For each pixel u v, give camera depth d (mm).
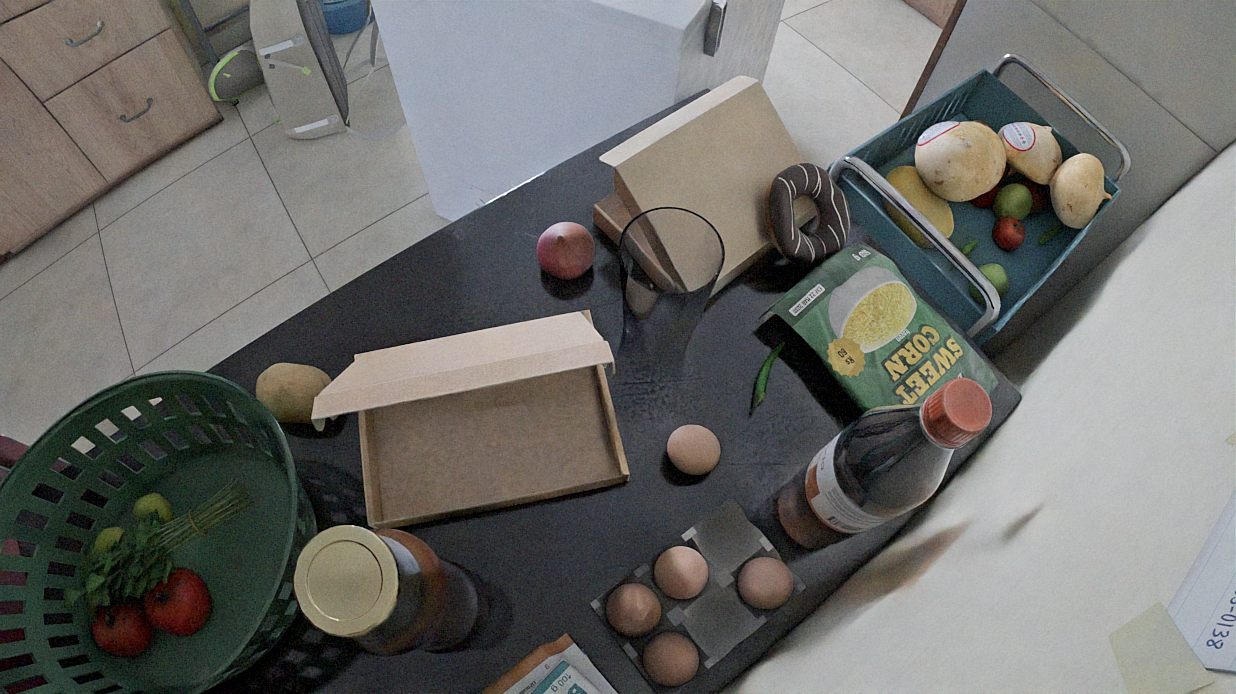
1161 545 162
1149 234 733
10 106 1348
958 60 1053
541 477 567
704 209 626
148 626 464
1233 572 124
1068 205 811
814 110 1976
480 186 1504
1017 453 440
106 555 462
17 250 1692
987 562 293
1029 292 727
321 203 1776
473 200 1568
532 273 666
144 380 467
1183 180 785
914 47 2166
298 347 623
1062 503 272
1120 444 265
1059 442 365
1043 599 203
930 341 588
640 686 487
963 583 295
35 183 1545
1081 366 492
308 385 558
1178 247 498
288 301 1625
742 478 570
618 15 908
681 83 997
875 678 271
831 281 612
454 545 538
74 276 1658
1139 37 737
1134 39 745
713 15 967
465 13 1044
